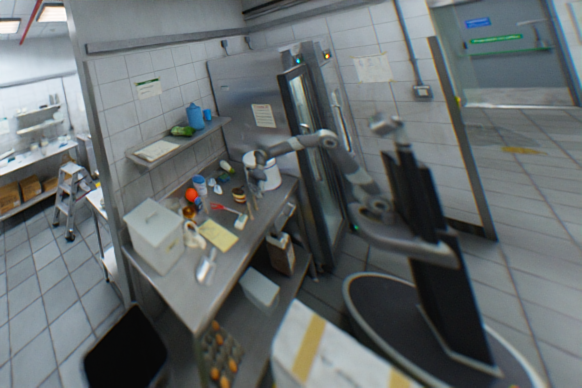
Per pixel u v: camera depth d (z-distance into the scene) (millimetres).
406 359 999
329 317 1375
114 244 1423
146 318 1141
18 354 1525
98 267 2085
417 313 1143
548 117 2932
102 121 1433
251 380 1056
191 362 1161
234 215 1398
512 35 3328
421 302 1138
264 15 2691
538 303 1246
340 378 794
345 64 2144
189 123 1742
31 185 3288
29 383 1362
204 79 2150
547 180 2006
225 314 1340
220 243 1214
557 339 1108
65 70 4438
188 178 1777
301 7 2369
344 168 1194
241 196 1484
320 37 2086
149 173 1579
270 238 1540
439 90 1712
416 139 1845
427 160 1813
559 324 1154
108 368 1077
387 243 1030
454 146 1694
